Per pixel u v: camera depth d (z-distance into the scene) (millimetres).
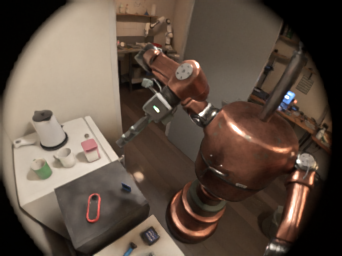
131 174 1775
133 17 2786
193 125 1772
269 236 1306
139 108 2851
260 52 965
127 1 2504
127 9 2513
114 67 1097
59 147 869
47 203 703
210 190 788
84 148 769
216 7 1041
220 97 1365
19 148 824
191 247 1282
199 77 350
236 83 1199
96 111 1230
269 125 571
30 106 862
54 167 780
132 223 707
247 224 1490
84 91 1060
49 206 725
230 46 1107
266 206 1669
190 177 1856
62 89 946
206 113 681
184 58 1491
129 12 2672
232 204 1652
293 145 513
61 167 788
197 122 717
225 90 1300
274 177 564
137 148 2093
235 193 680
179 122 1943
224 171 628
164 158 2025
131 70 2931
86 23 793
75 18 735
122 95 3133
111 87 1186
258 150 502
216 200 956
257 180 571
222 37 1122
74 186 654
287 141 516
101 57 988
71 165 792
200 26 1216
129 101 2990
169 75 485
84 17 763
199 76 349
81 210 583
